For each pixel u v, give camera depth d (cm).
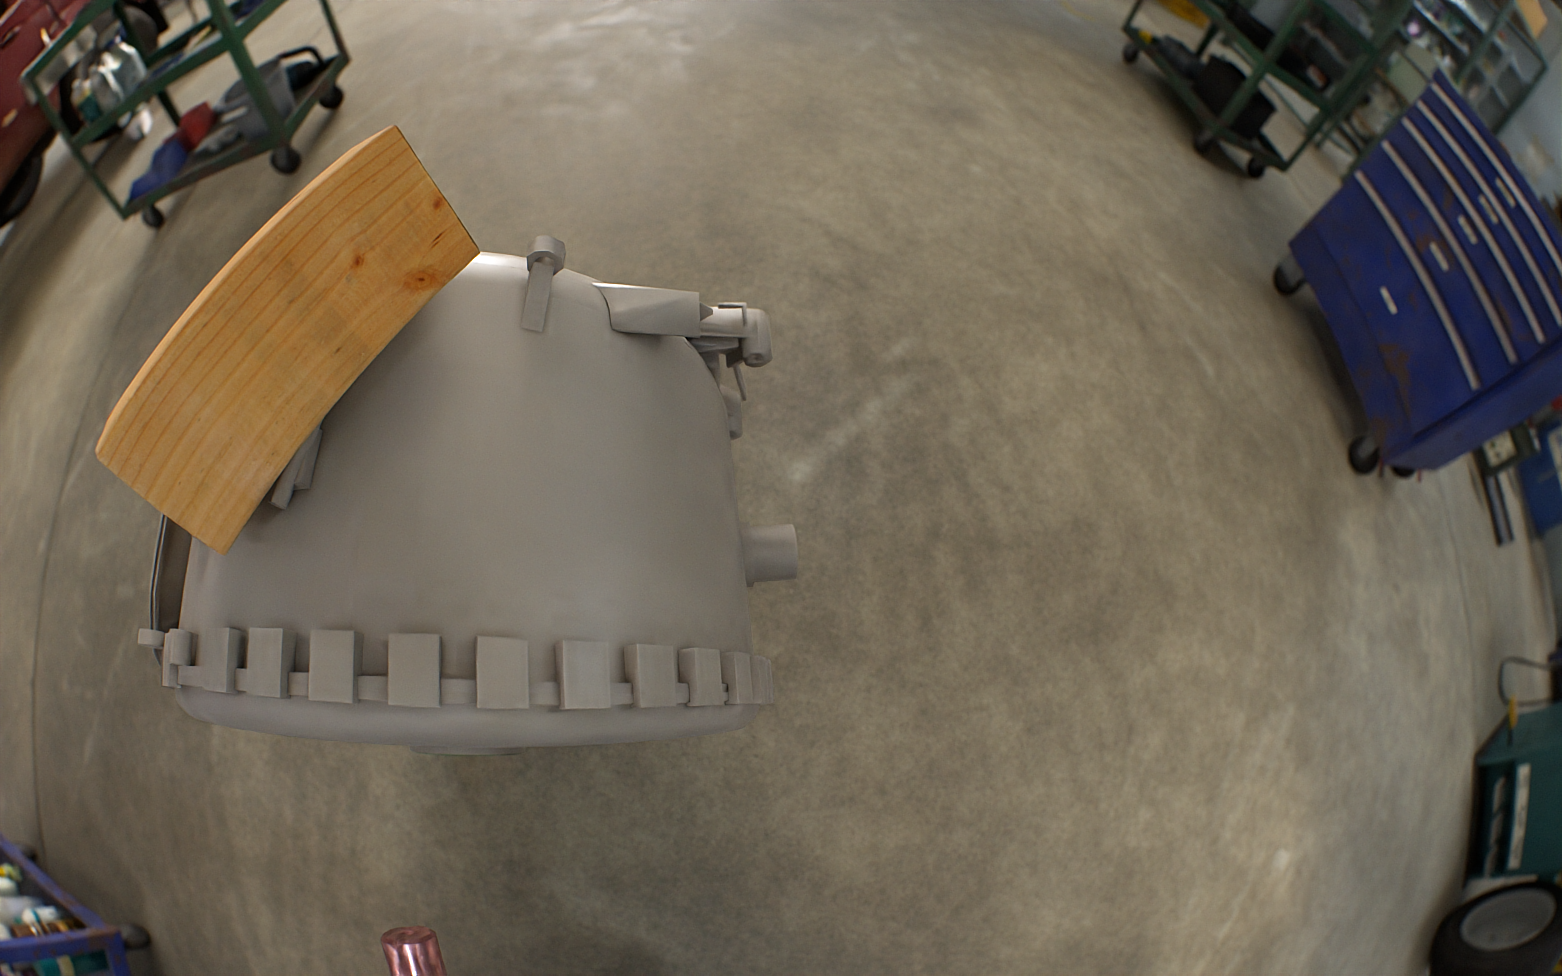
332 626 23.4
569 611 29.2
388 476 26.6
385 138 19.7
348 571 24.4
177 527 29.2
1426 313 65.6
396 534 25.8
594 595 30.5
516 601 27.6
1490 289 44.4
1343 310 92.8
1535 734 57.1
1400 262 69.6
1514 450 96.5
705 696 33.0
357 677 22.4
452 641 25.4
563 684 26.6
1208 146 130.4
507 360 31.5
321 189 18.4
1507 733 74.9
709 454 43.6
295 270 19.0
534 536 29.3
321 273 20.2
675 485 38.1
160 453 16.2
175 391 16.1
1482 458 116.4
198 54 54.0
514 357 31.8
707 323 48.4
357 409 27.3
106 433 13.7
